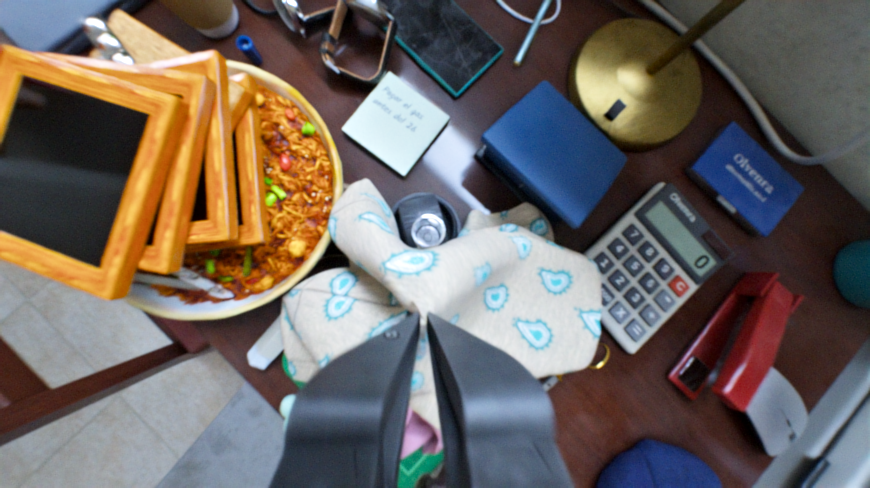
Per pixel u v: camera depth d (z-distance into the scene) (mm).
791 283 325
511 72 322
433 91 315
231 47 304
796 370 318
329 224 215
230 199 182
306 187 246
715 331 308
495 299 234
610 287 298
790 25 297
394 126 298
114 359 964
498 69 322
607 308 296
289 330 262
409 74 314
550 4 332
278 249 236
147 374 498
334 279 234
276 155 241
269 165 235
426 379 220
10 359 382
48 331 957
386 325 201
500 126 242
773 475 337
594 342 242
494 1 327
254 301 232
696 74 320
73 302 969
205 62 182
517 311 243
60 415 390
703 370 303
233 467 390
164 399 965
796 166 337
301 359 265
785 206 316
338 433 61
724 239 324
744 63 345
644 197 312
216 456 390
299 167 244
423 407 231
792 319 322
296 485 55
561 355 240
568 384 300
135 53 201
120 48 193
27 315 957
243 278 238
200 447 390
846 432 321
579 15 333
